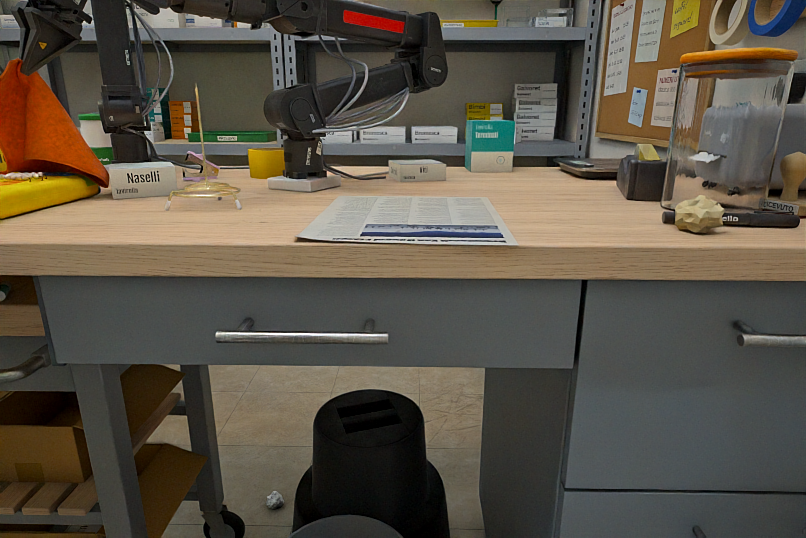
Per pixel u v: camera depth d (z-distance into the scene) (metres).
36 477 0.891
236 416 1.816
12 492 0.871
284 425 1.765
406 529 1.081
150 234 0.531
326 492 1.090
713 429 0.575
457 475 1.525
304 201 0.722
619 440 0.582
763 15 0.887
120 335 0.557
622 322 0.540
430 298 0.537
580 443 0.584
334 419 1.130
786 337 0.497
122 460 0.818
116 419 0.801
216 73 2.267
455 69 2.242
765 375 0.555
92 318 0.551
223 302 0.543
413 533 1.071
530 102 2.132
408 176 0.914
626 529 0.617
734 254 0.491
